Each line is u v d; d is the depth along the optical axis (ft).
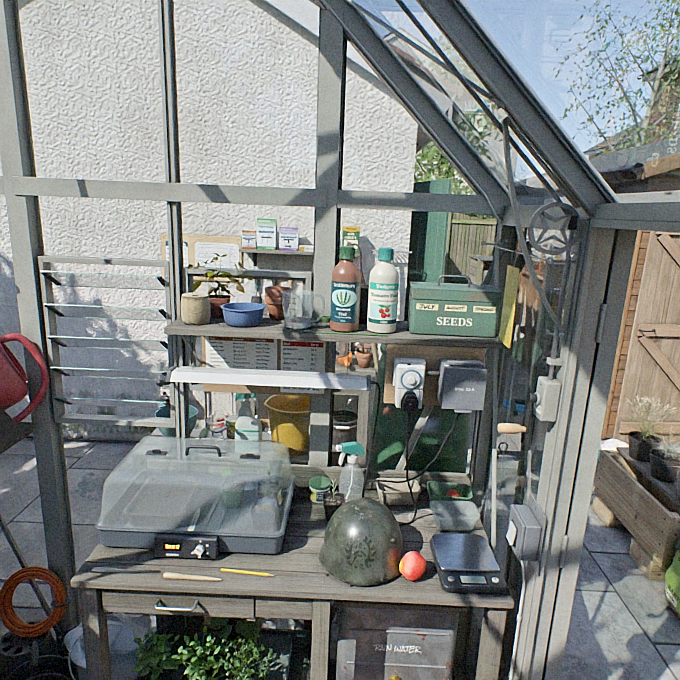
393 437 6.310
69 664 5.995
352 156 10.930
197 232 11.393
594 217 3.311
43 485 6.169
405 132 10.791
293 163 10.992
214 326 4.988
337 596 4.347
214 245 11.410
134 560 4.642
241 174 11.072
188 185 5.274
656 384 13.272
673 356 13.108
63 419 5.997
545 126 3.191
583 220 3.421
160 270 11.618
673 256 12.395
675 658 7.083
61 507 6.294
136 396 12.373
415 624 5.077
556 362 3.647
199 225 11.355
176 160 5.351
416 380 4.670
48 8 10.386
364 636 5.126
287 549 4.866
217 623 5.542
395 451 6.346
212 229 11.370
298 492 5.778
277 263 11.518
